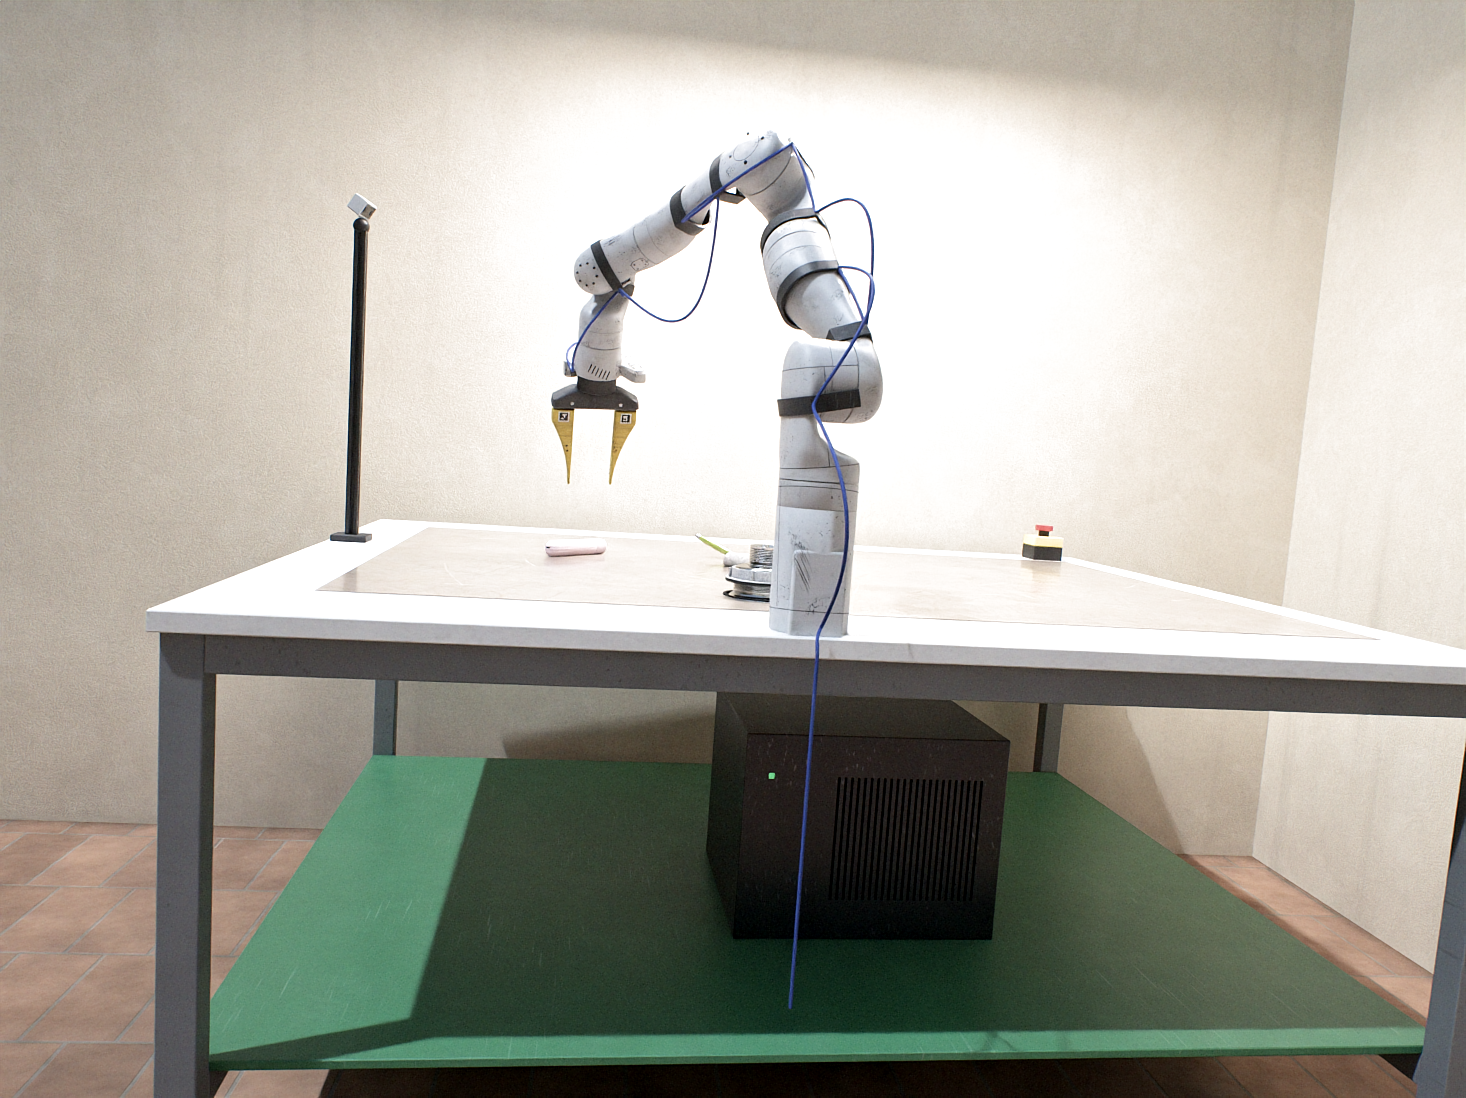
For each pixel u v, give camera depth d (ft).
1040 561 7.916
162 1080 3.782
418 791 7.047
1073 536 8.676
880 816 5.247
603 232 8.062
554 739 8.439
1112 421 8.605
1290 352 8.689
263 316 7.890
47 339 7.762
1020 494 8.596
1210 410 8.676
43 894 6.893
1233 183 8.494
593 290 5.320
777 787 5.159
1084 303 8.480
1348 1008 4.934
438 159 7.892
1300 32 8.417
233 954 6.286
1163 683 4.137
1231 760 9.022
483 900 5.461
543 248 8.032
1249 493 8.784
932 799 5.274
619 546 6.872
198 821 3.701
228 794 8.237
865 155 8.190
